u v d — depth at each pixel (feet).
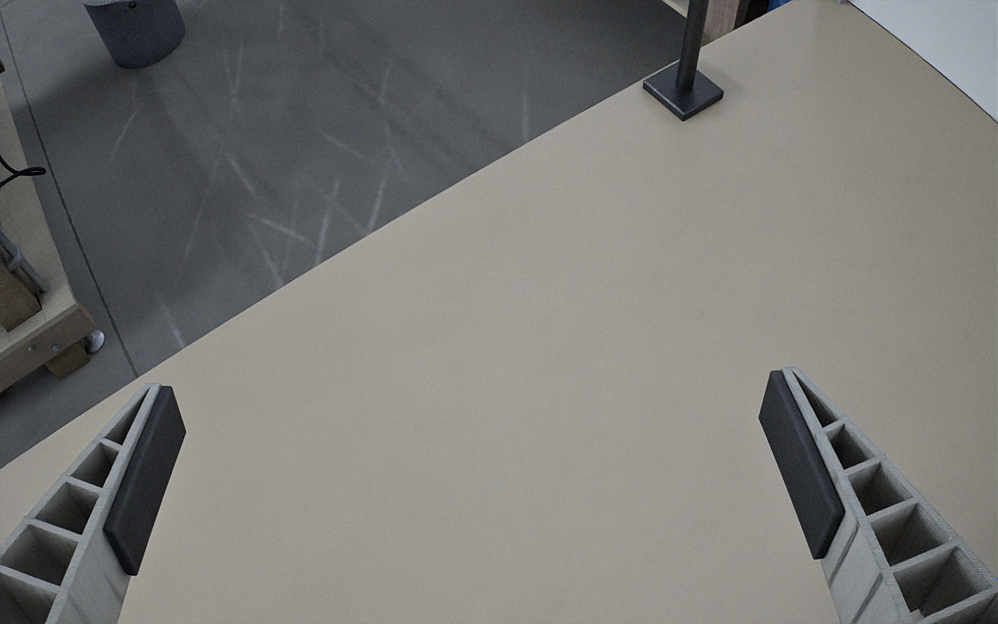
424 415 2.003
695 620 1.683
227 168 6.286
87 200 6.272
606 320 2.098
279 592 1.793
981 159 2.292
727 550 1.759
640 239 2.219
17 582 0.287
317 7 7.265
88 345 5.499
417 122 6.359
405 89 6.566
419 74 6.648
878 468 0.333
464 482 1.906
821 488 0.328
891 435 1.855
